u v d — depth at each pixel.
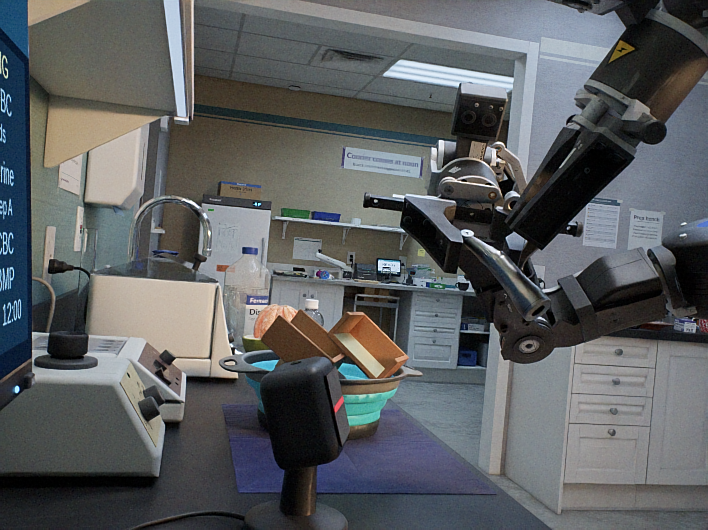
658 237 4.005
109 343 0.969
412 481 0.749
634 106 0.402
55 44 0.960
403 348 6.496
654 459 3.377
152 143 4.538
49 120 1.322
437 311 6.433
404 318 6.545
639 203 3.970
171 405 0.878
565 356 3.299
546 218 0.453
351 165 6.851
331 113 6.789
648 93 0.415
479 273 0.692
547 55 3.805
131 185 1.846
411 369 0.984
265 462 0.769
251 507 0.636
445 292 6.383
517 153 3.770
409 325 6.385
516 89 3.854
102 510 0.601
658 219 4.002
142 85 1.164
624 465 3.344
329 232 6.818
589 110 0.422
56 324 1.508
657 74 0.412
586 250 3.898
